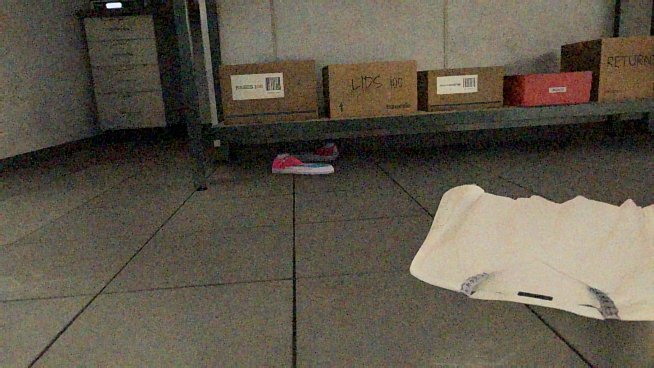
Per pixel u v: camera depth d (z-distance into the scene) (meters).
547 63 2.299
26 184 1.956
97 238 1.149
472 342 0.605
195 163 1.599
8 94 2.382
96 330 0.693
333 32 2.208
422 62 2.262
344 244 1.000
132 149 3.009
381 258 0.908
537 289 0.737
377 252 0.942
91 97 3.355
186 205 1.430
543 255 0.859
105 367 0.596
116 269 0.933
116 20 3.225
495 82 1.873
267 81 1.799
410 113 1.850
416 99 1.851
